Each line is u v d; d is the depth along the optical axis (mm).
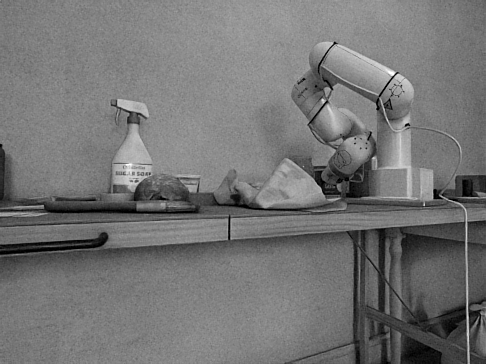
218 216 415
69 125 845
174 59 981
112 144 895
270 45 1147
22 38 800
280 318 1149
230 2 1074
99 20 883
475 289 1755
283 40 1174
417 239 1524
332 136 814
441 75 1638
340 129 810
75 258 847
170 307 964
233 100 1074
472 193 1069
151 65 948
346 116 824
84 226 342
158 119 956
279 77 1163
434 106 1606
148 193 527
